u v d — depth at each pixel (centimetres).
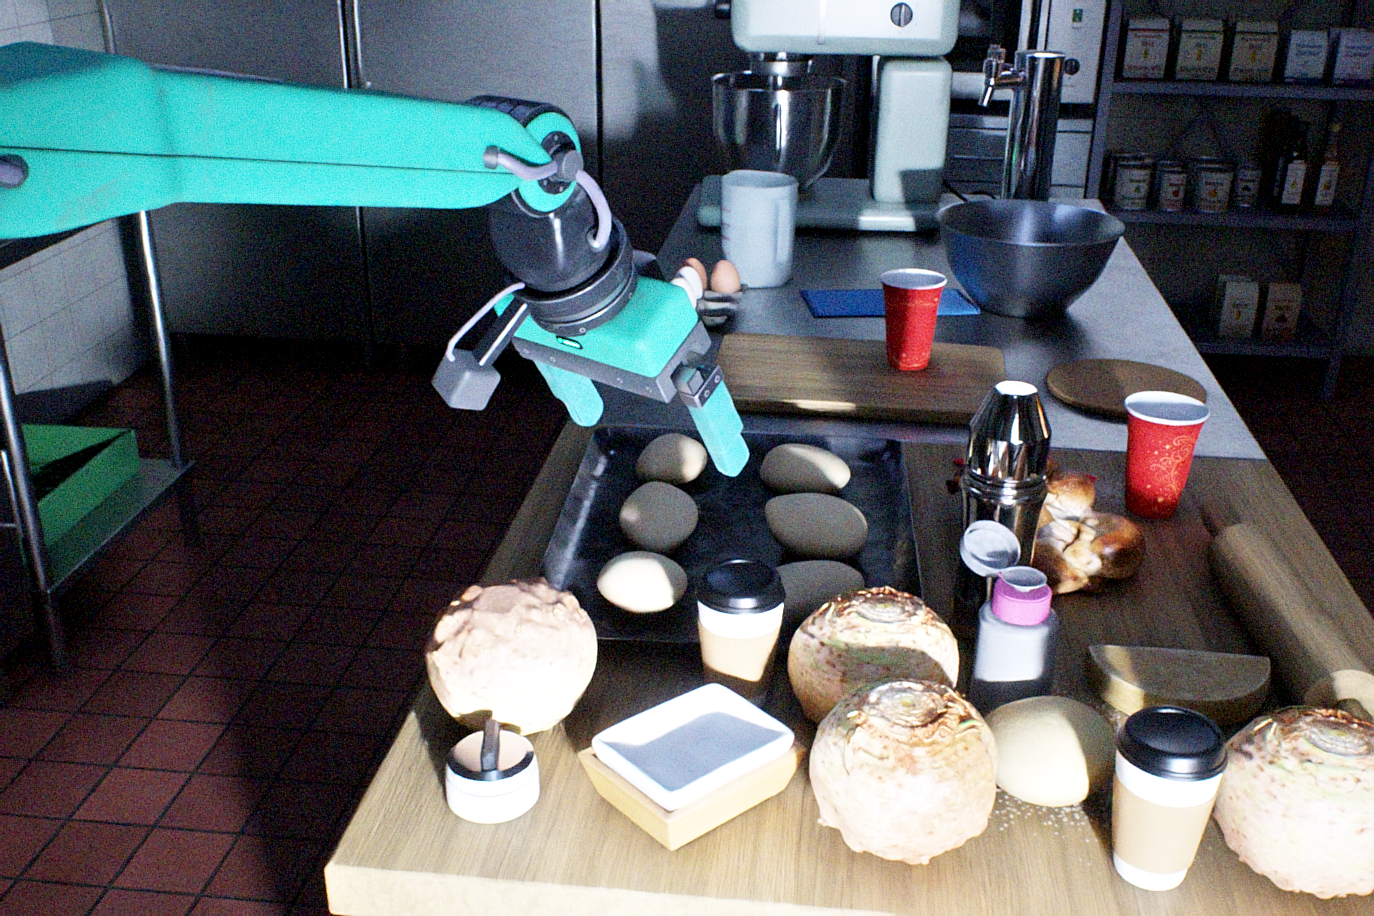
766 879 87.6
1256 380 439.9
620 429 149.3
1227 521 126.5
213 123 50.5
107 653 280.2
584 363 77.6
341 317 417.0
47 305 380.6
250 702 265.0
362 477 360.6
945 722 86.4
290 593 304.0
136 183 48.1
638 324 73.3
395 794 94.8
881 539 130.6
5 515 250.4
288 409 403.3
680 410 161.1
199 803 236.8
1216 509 128.7
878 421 159.0
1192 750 82.8
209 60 389.3
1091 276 190.7
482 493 352.9
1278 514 138.0
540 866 88.3
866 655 95.6
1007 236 208.0
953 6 226.5
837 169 383.0
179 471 313.4
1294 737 85.3
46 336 381.0
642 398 164.4
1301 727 86.1
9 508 251.5
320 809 235.9
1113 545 120.6
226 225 408.9
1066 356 181.0
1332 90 388.4
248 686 270.0
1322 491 362.7
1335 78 391.7
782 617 113.8
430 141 59.5
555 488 140.8
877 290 205.0
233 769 245.7
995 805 94.8
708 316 186.5
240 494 349.9
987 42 381.5
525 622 96.4
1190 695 102.7
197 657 279.4
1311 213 411.1
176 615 294.5
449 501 348.2
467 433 389.0
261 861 223.6
